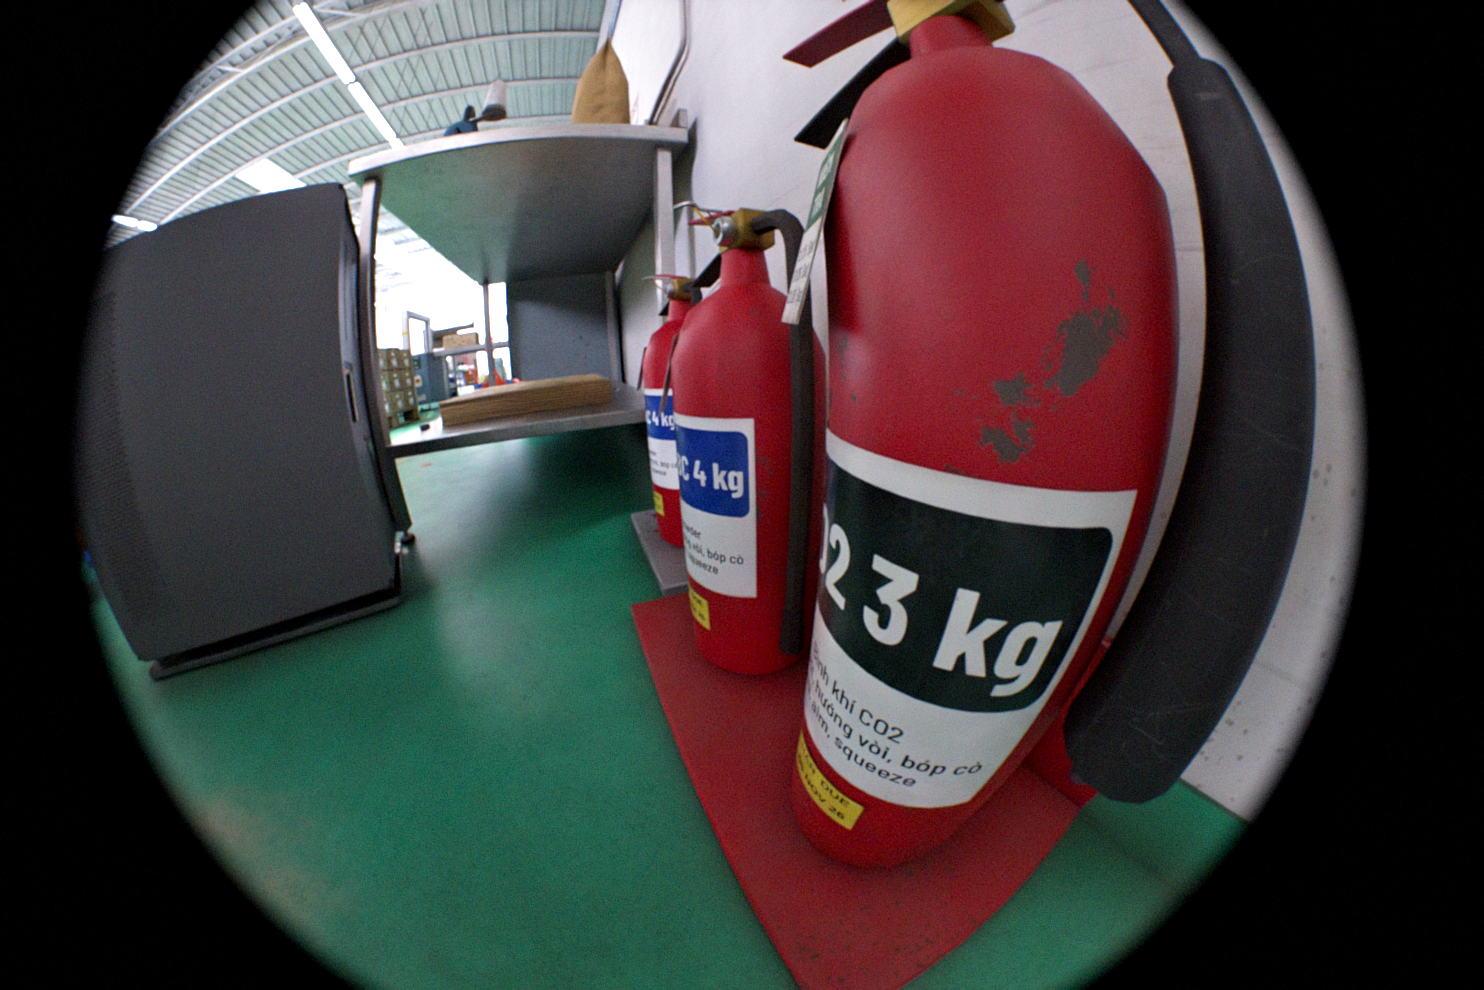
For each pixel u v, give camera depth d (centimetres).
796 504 26.1
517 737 26.1
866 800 11.5
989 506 7.2
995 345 6.4
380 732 21.5
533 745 25.6
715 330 25.8
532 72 380.4
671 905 12.7
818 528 31.4
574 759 24.8
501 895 10.9
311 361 29.9
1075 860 7.6
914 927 8.1
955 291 6.8
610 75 57.9
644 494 90.3
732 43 41.6
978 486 7.3
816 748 14.5
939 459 8.0
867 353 9.5
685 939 10.1
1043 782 14.6
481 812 17.5
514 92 418.0
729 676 33.5
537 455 133.7
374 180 41.9
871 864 12.7
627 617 45.9
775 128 39.2
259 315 22.2
